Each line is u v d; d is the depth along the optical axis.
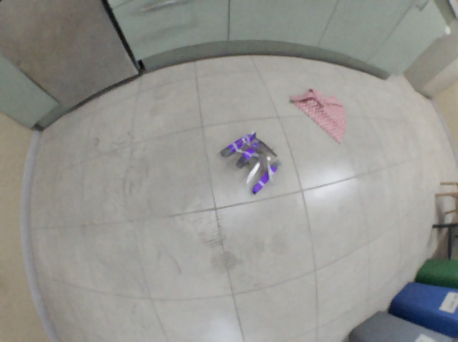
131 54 0.487
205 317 0.402
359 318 0.369
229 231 0.475
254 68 0.638
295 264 0.449
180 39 0.477
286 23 0.437
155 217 0.479
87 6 0.152
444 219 0.455
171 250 0.457
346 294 0.410
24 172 0.433
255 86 0.606
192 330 0.385
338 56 0.649
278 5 0.347
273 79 0.622
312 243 0.465
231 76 0.620
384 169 0.534
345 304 0.398
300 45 0.611
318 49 0.623
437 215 0.467
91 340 0.305
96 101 0.605
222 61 0.648
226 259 0.454
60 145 0.546
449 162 0.600
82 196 0.486
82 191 0.491
